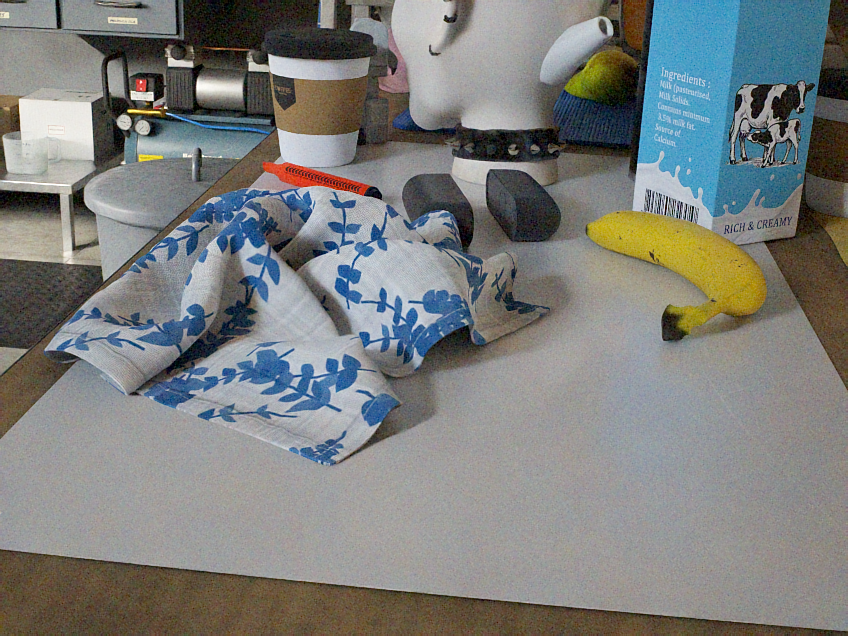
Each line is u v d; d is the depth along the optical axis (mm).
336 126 900
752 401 535
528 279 683
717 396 539
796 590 391
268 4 3801
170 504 426
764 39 716
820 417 522
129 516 417
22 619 359
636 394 537
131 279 578
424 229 700
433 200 729
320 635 359
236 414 494
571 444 486
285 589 382
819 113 831
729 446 491
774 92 735
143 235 2039
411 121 1084
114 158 3792
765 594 388
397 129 1069
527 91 855
